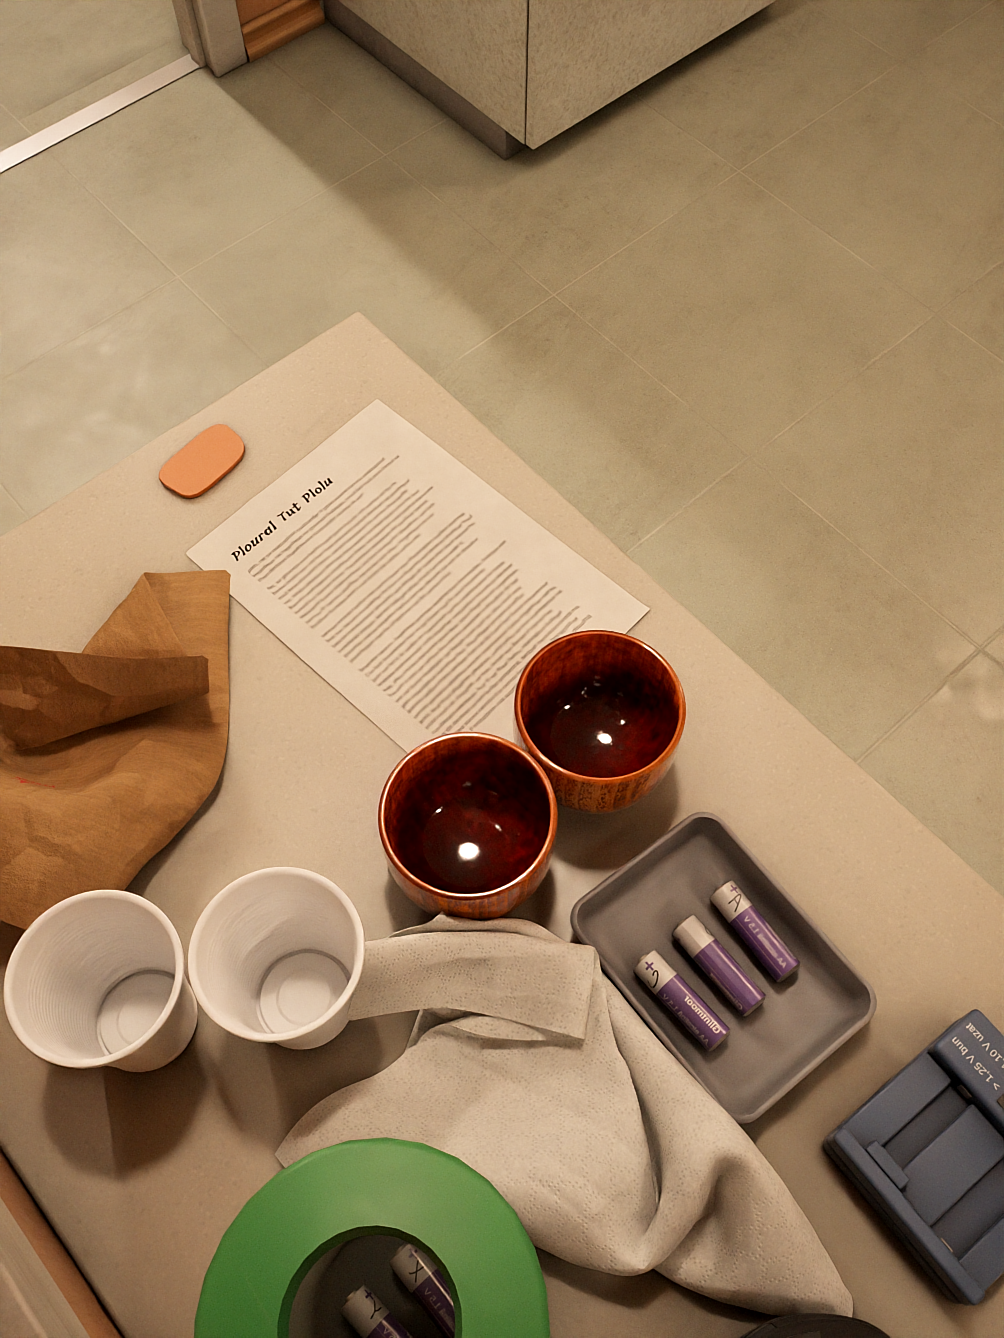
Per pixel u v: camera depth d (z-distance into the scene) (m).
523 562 0.674
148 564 0.674
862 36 2.115
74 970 0.532
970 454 1.704
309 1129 0.525
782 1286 0.489
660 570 1.615
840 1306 0.498
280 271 1.858
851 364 1.777
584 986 0.532
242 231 1.897
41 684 0.585
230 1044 0.556
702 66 2.078
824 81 2.061
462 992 0.540
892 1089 0.530
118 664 0.580
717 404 1.743
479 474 0.702
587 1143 0.505
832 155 1.978
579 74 1.844
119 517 0.688
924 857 0.598
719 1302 0.509
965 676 1.544
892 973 0.572
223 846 0.599
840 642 1.566
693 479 1.683
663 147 1.986
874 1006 0.543
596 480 1.681
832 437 1.716
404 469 0.703
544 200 1.930
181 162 1.967
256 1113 0.542
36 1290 0.359
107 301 1.830
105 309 1.822
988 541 1.637
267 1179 0.530
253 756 0.621
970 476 1.686
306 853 0.598
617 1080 0.520
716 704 0.635
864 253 1.879
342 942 0.543
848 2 2.157
